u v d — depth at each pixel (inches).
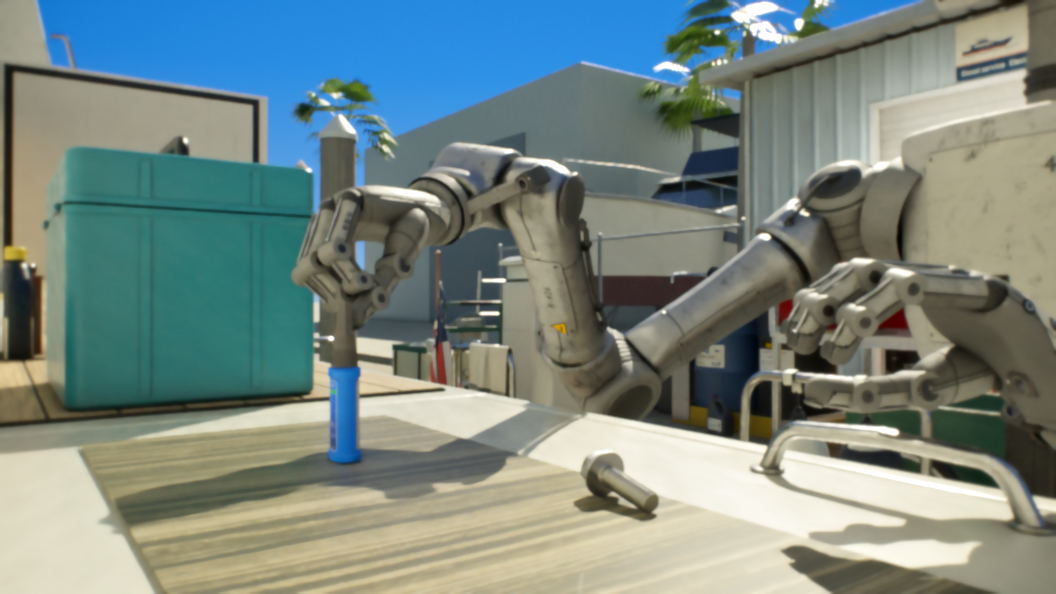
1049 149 29.13
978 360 17.04
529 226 27.50
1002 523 15.12
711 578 11.90
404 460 20.66
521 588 11.51
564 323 31.67
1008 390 16.95
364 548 13.37
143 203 29.99
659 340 36.56
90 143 95.68
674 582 11.74
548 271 29.42
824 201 37.27
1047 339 15.38
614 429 26.22
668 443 23.67
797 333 15.80
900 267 16.01
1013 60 239.88
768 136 318.08
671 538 13.90
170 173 30.63
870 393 16.56
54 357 33.63
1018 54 238.68
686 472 19.72
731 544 13.54
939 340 33.18
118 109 97.53
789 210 38.49
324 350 227.27
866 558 12.77
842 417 205.26
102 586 11.90
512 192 25.97
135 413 29.15
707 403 235.13
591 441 24.03
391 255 23.03
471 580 11.84
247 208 32.34
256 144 107.81
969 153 31.83
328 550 13.26
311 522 14.93
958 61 253.73
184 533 14.21
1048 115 29.20
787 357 212.35
